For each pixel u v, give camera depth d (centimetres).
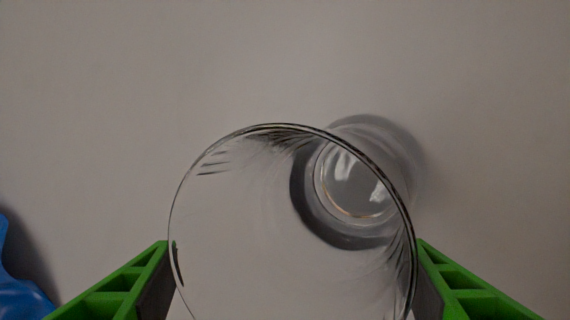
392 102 23.9
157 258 11.5
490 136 22.4
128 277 10.8
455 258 23.7
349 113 24.8
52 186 33.0
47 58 31.8
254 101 26.6
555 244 21.9
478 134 22.6
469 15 22.1
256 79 26.4
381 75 23.9
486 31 21.9
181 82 28.2
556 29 20.9
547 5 20.9
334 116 25.1
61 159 32.4
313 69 25.2
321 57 25.0
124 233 31.1
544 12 21.0
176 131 28.7
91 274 32.6
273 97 26.2
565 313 22.1
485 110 22.4
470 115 22.6
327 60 24.9
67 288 33.7
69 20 30.8
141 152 29.9
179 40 27.9
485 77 22.2
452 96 22.8
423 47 23.0
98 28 30.0
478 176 22.8
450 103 22.9
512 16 21.5
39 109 32.6
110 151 30.8
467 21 22.2
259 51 26.2
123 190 30.7
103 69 30.2
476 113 22.5
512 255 22.7
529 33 21.3
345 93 24.7
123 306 9.3
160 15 28.2
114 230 31.4
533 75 21.4
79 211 32.4
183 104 28.3
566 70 20.9
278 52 25.8
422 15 22.9
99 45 30.1
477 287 10.1
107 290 10.4
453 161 23.2
